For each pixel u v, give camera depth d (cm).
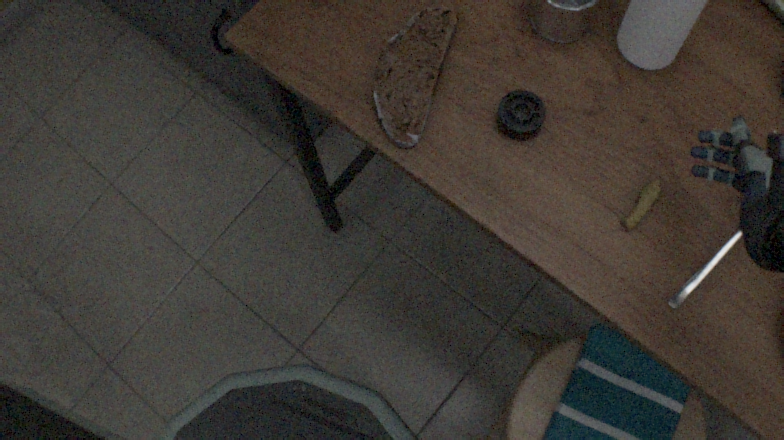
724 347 66.2
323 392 115.8
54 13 173.8
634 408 92.5
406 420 137.5
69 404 140.4
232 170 156.3
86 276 149.6
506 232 71.0
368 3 80.6
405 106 74.2
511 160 73.5
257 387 116.5
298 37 79.4
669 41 70.5
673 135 73.8
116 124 161.6
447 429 136.6
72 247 151.9
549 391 94.5
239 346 143.5
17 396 36.4
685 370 65.7
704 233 70.1
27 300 148.3
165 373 142.1
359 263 148.3
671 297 67.9
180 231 152.1
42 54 169.6
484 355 141.0
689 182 71.9
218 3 107.8
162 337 144.6
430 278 146.6
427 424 137.1
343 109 76.2
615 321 67.6
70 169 158.3
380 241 149.6
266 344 143.4
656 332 67.0
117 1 156.6
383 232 150.3
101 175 157.4
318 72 77.8
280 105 96.4
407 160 73.9
